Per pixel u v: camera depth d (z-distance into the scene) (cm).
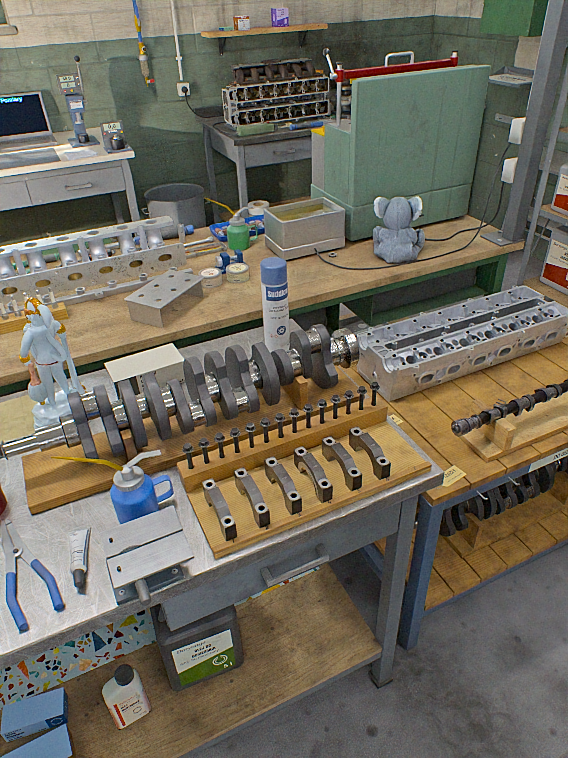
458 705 154.3
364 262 180.5
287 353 119.9
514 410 139.5
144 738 131.9
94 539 98.6
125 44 332.4
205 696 139.1
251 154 329.5
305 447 113.3
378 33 394.5
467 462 137.4
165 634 127.8
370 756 145.0
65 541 98.5
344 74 175.2
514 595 180.5
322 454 112.5
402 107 173.4
